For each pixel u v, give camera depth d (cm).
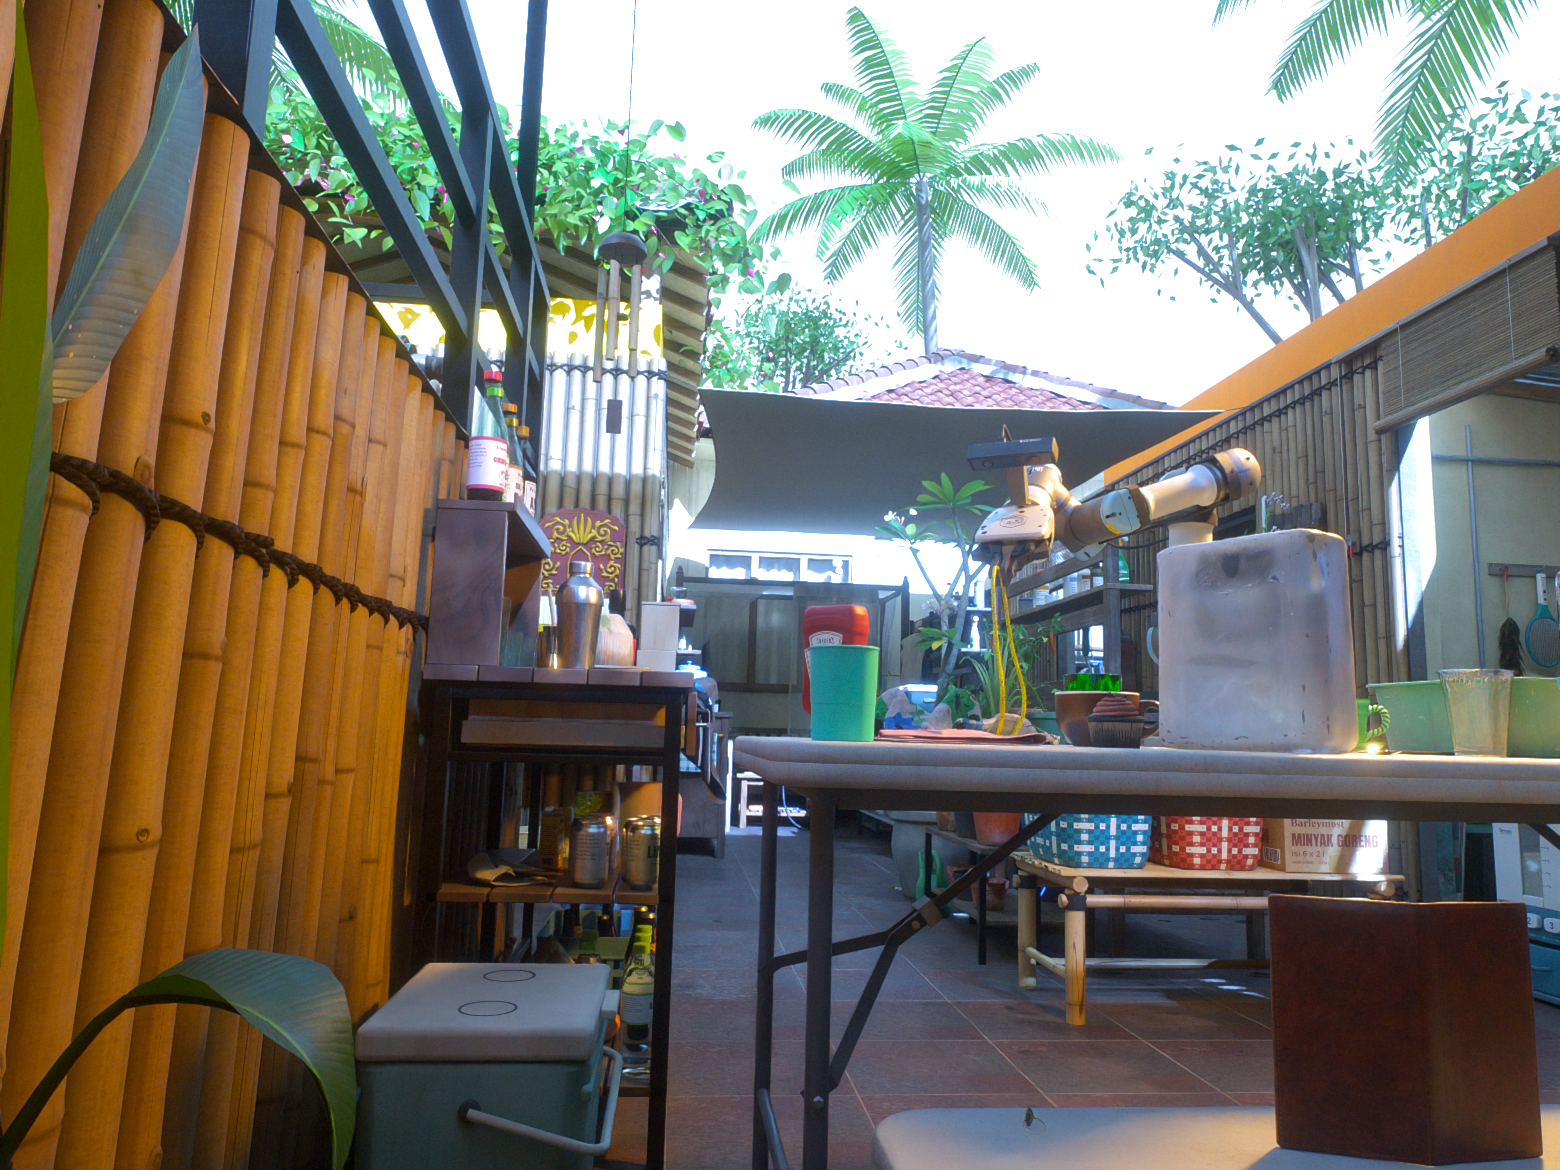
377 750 171.5
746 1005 296.4
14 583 25.7
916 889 457.1
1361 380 499.0
